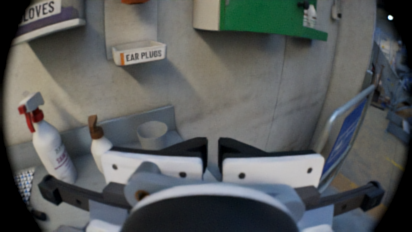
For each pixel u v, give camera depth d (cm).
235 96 71.8
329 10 88.7
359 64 97.8
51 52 31.5
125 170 6.6
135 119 51.3
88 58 38.3
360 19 85.5
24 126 31.9
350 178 137.0
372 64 324.8
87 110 43.3
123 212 5.6
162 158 6.7
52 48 31.3
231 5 37.4
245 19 41.0
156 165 6.5
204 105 65.3
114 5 35.4
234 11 38.5
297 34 54.4
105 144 38.5
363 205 5.4
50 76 33.5
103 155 6.6
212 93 65.0
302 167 6.4
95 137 36.3
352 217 96.6
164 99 55.8
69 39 33.3
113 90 45.7
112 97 46.3
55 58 32.8
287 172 6.4
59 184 6.3
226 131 77.6
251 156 7.0
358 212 98.9
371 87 78.3
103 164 6.7
